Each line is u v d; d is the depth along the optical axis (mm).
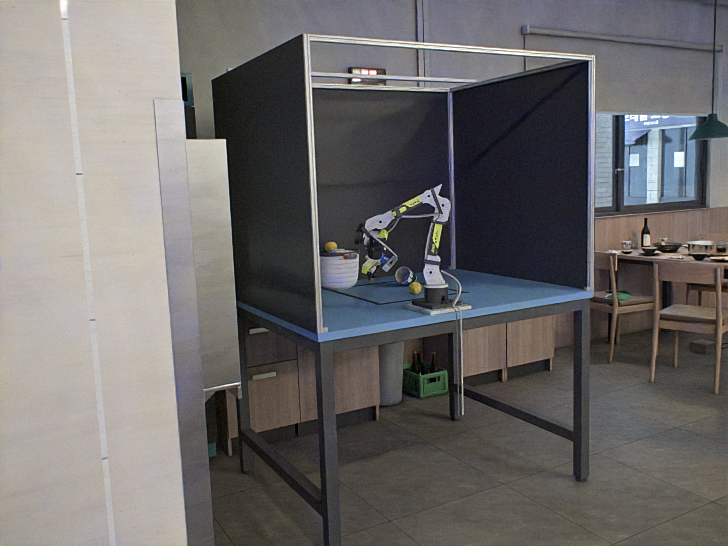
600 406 3961
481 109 3436
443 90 3605
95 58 898
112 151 919
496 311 2651
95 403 940
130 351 956
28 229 878
